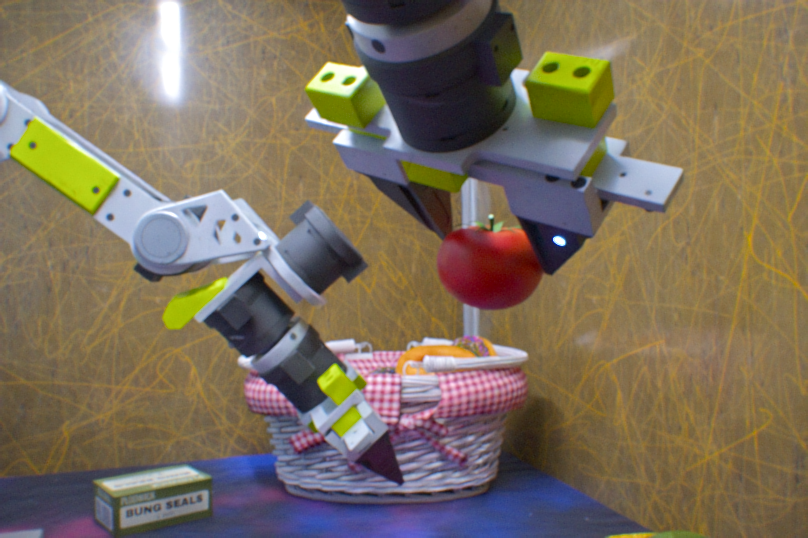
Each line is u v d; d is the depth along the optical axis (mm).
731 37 668
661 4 763
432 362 843
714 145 691
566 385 960
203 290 615
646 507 800
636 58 805
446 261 394
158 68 1099
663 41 760
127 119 1086
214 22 1124
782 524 620
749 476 655
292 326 634
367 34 292
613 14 845
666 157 759
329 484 890
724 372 683
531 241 372
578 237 342
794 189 603
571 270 943
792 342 607
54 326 1057
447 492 909
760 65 636
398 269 1209
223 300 602
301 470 930
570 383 950
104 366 1076
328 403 617
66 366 1061
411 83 298
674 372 752
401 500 893
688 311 730
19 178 1044
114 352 1080
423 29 282
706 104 701
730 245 673
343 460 883
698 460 719
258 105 1143
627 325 828
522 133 322
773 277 626
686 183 730
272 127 1149
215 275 1123
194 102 1115
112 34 1081
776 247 622
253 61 1141
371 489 881
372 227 1196
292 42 1159
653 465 787
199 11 1117
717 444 693
